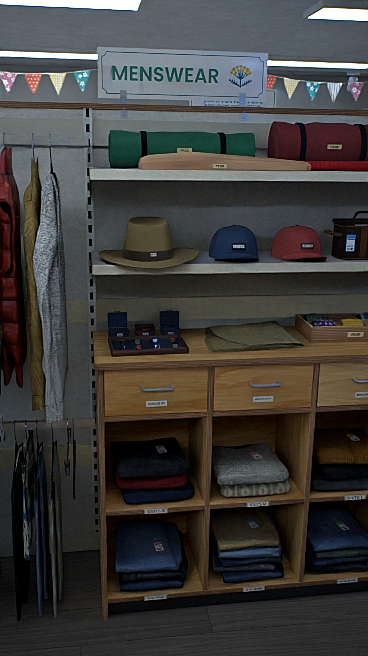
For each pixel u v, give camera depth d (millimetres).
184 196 2376
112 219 2359
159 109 2281
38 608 2349
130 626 2265
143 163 1987
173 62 2286
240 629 2258
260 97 2362
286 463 2485
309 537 2436
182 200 2379
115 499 2260
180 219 2396
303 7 3400
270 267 2128
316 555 2378
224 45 4597
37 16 3709
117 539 2475
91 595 2422
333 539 2417
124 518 2618
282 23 3814
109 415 2091
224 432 2584
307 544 2508
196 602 2364
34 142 1939
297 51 4816
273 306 2519
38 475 2185
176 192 2368
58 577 2289
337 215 2482
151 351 2116
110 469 2475
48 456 2541
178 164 2001
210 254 2230
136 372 2067
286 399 2170
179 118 2302
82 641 2193
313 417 2205
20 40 4502
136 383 2076
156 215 2379
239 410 2160
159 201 2368
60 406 1907
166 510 2210
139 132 2155
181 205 2383
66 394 2506
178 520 2657
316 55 4993
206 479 2206
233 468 2272
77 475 2601
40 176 2283
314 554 2409
